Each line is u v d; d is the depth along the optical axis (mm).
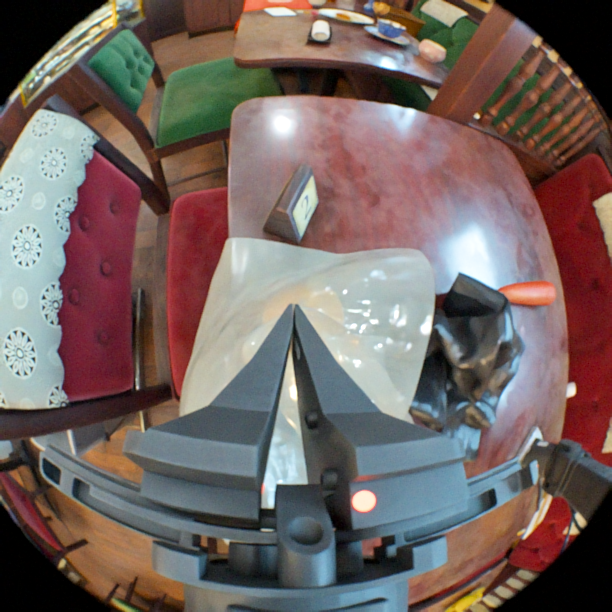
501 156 353
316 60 355
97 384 277
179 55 1137
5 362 119
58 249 212
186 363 465
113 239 336
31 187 147
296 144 297
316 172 292
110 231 328
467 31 399
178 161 964
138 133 508
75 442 371
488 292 213
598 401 314
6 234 122
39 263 184
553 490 129
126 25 221
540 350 292
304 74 1065
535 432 255
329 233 280
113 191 331
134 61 358
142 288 869
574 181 371
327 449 61
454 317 238
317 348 88
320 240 278
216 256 498
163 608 454
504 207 325
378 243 285
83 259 268
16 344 138
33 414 149
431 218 299
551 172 476
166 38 1223
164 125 556
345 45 372
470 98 308
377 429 53
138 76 408
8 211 118
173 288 487
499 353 194
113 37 216
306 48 354
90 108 968
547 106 223
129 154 952
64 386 213
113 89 331
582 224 399
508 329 180
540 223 337
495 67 191
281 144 295
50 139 152
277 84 622
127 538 643
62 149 181
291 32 371
